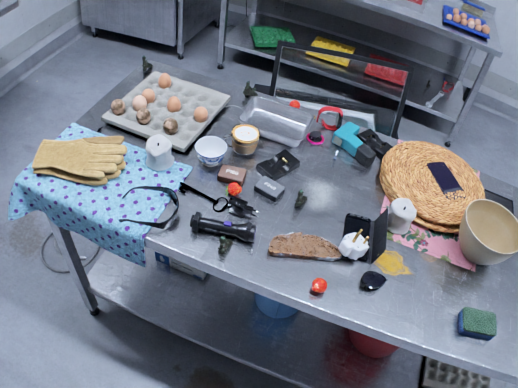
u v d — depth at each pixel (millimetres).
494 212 1093
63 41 3083
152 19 2850
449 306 988
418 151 1288
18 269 1830
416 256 1080
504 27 2701
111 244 1094
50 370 1552
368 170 1273
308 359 1510
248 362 1480
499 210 1082
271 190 1145
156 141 1146
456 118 2651
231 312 1604
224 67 3095
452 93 2860
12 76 2703
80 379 1552
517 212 1236
